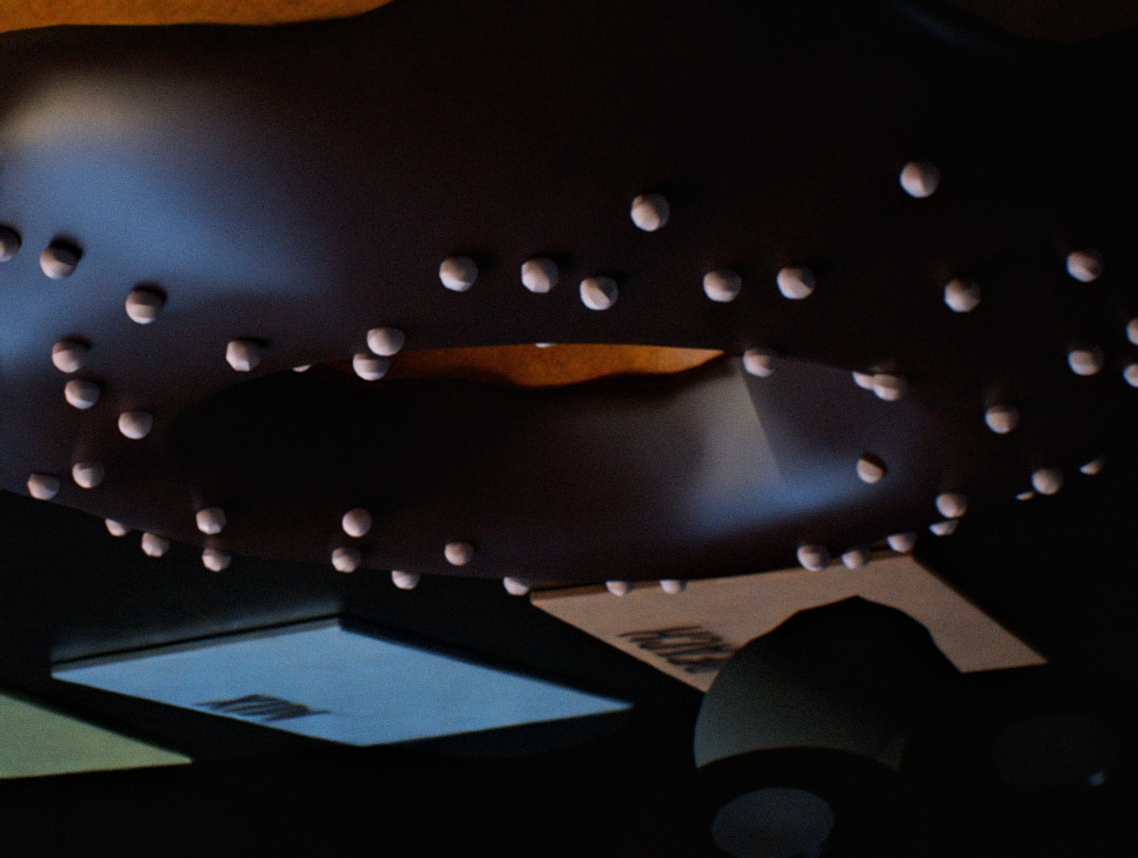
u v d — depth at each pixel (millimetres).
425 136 177
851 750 161
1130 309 199
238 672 486
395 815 1309
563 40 175
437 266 183
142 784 1348
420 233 181
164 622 462
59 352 197
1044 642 486
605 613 450
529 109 176
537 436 240
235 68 177
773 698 167
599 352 238
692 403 235
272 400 229
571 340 192
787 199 180
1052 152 183
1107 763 152
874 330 192
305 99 177
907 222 183
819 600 444
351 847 1487
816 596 442
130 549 420
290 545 242
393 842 1309
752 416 232
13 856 1261
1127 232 192
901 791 140
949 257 187
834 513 232
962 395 206
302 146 178
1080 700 158
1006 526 414
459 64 175
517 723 530
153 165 182
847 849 137
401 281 184
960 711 160
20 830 1268
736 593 439
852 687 164
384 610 456
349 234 182
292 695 504
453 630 470
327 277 184
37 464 221
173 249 186
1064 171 185
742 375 232
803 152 178
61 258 189
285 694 504
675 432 236
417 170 178
